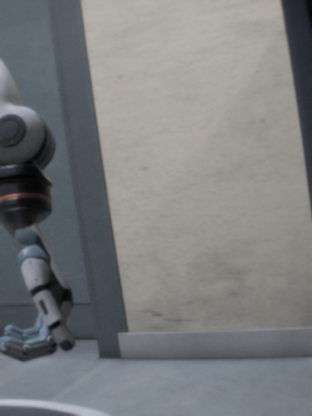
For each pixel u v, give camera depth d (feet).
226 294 5.636
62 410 2.597
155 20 5.545
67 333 2.106
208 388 5.027
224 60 5.361
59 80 5.990
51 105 6.643
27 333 2.322
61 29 5.886
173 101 5.586
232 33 5.300
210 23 5.361
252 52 5.259
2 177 2.287
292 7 2.971
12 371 6.112
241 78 5.327
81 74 5.867
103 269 6.047
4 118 2.315
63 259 6.833
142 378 5.480
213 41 5.373
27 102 6.752
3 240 7.109
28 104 6.751
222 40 5.342
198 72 5.463
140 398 5.017
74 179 6.065
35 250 2.216
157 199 5.767
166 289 5.851
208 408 4.625
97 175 5.940
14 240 2.335
